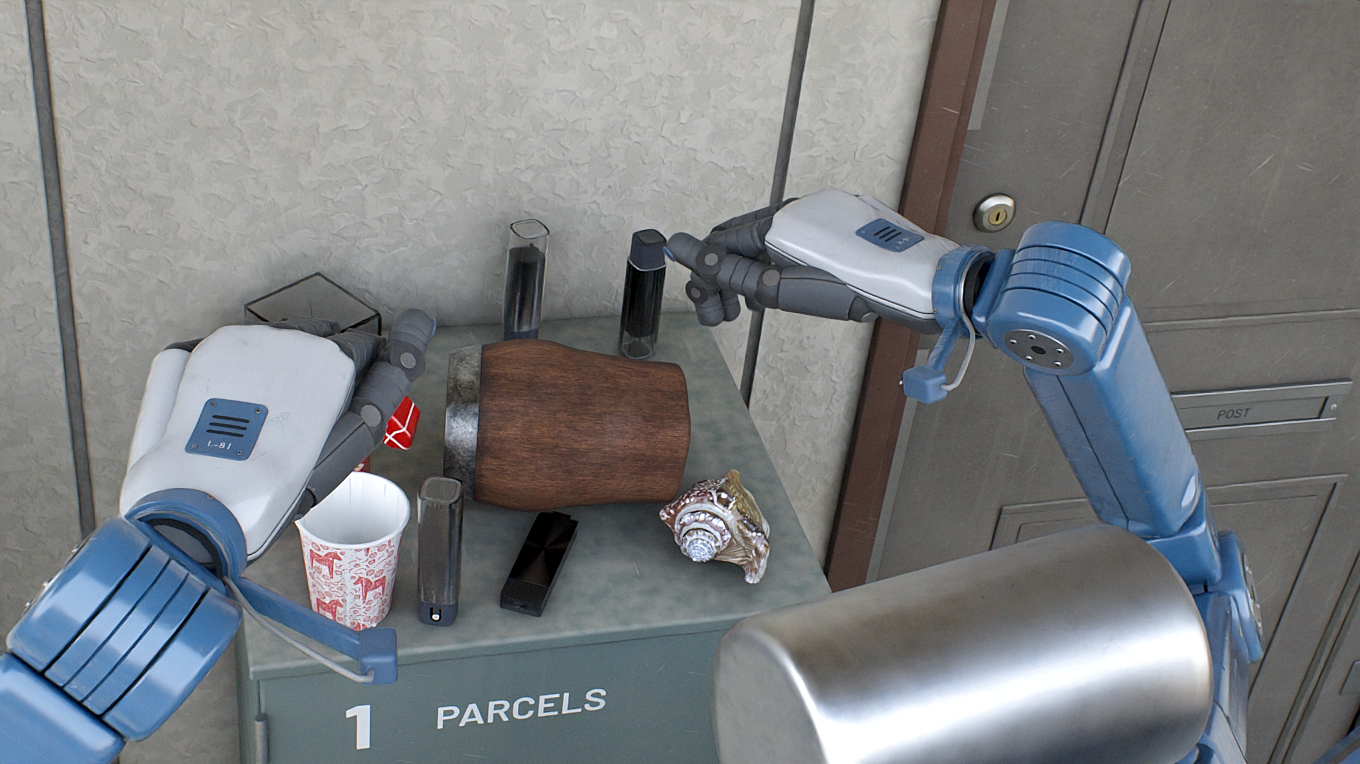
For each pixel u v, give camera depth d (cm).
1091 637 79.1
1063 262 121.2
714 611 136.4
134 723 84.3
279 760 133.6
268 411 97.9
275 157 148.6
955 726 75.6
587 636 133.4
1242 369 196.1
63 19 137.2
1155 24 166.4
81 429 160.2
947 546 200.5
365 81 146.7
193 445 95.7
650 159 158.0
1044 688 77.5
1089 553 82.5
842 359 177.3
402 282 158.9
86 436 160.1
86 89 140.9
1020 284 121.8
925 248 130.0
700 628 136.0
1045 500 200.2
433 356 157.8
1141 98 170.9
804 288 130.9
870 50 157.3
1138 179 176.4
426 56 146.7
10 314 150.8
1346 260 190.2
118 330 154.4
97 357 155.4
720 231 138.8
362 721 133.4
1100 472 138.2
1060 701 77.8
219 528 91.5
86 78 140.4
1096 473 138.6
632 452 136.4
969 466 194.0
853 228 131.9
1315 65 173.8
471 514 142.0
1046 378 127.7
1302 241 186.9
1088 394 127.1
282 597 92.1
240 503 93.9
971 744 75.9
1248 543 213.4
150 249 150.6
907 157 165.0
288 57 143.7
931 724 75.2
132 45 139.8
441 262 158.7
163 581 84.8
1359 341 198.2
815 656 75.2
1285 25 170.0
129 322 154.2
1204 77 171.2
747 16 152.2
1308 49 172.4
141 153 145.3
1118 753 80.0
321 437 98.7
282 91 145.3
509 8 146.1
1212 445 202.0
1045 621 78.8
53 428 158.5
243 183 149.2
